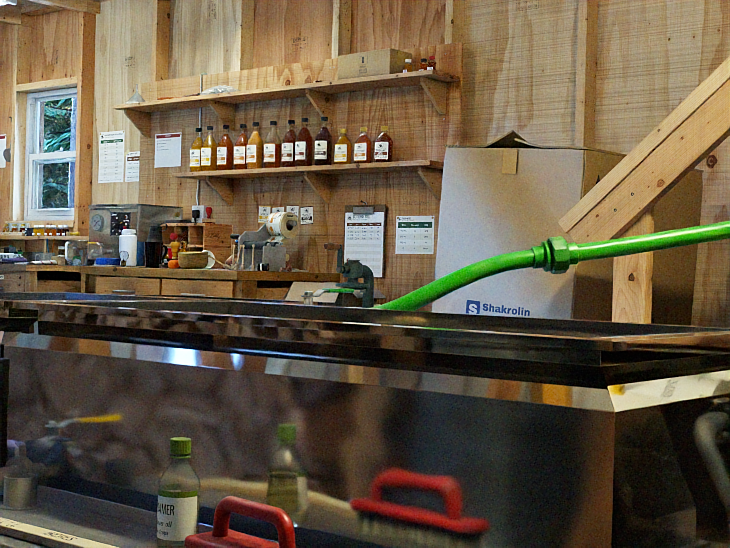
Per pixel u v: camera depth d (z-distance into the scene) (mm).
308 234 5239
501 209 3411
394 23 5067
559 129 4530
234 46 5712
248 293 4676
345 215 5076
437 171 4721
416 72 4620
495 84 4725
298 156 5081
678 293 3781
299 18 5433
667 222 3674
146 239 5530
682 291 3805
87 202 6409
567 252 1926
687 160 2686
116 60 6304
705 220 4142
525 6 4638
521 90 4645
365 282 4426
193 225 5262
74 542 1293
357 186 5057
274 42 5535
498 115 4713
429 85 4665
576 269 3257
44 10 6644
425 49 4830
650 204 2761
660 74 4261
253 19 5623
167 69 6021
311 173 5059
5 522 1382
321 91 5096
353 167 4825
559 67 4534
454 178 3525
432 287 1919
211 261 5033
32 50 6809
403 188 4894
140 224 5500
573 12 4498
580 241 2862
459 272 1925
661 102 4257
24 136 6809
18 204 6788
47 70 6710
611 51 4391
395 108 4928
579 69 4378
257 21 5611
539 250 1937
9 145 6946
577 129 4379
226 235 5319
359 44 5194
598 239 2830
